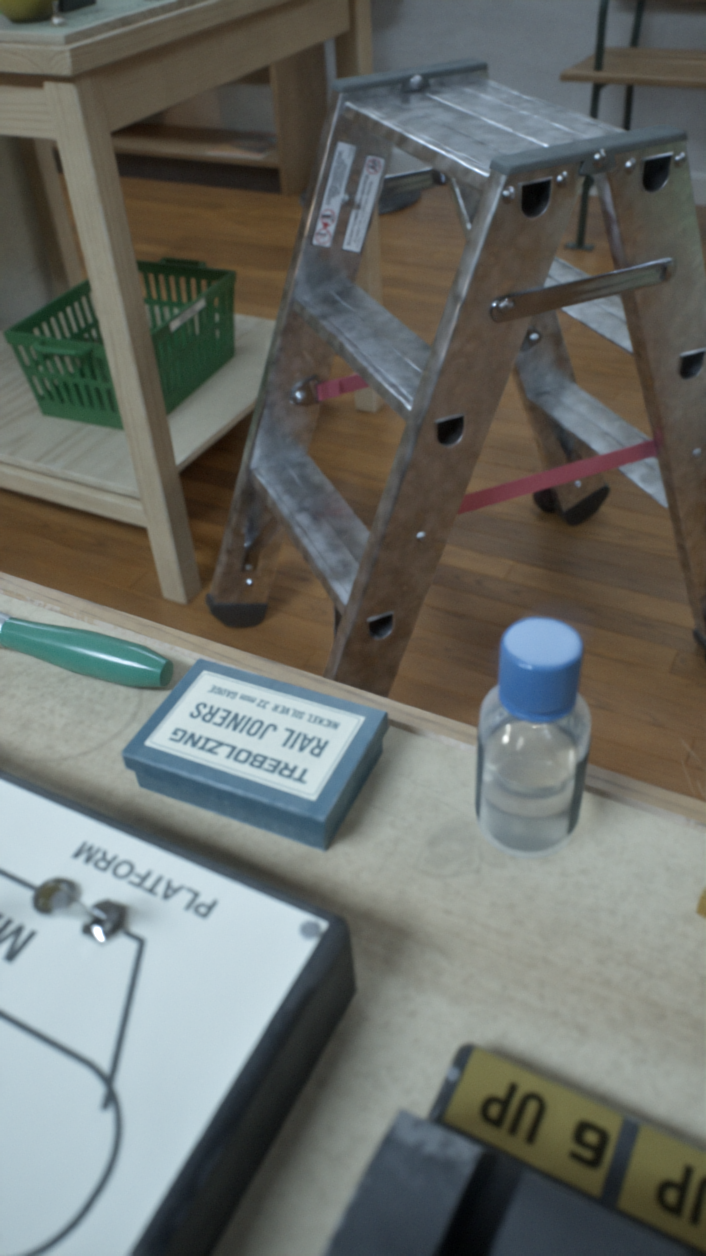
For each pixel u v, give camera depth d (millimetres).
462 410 1038
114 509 1652
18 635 361
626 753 1364
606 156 924
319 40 1600
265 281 2757
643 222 990
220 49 1390
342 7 1634
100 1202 193
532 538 1760
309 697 320
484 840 295
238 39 1419
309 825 287
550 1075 241
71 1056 216
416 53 3160
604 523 1782
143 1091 210
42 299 2374
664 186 973
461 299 962
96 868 254
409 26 3121
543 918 274
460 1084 228
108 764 328
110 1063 215
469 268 950
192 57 1343
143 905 245
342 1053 248
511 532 1777
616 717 1417
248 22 1429
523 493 1189
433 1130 194
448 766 318
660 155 950
